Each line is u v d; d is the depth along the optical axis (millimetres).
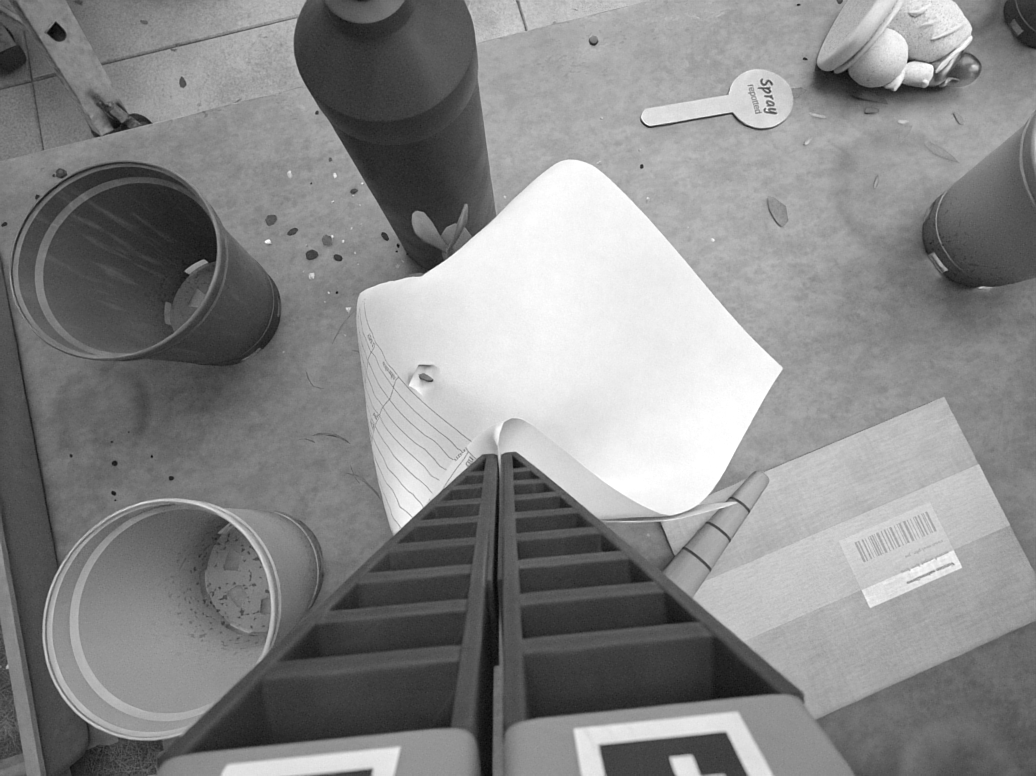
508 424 174
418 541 114
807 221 406
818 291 398
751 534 369
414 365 199
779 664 357
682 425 213
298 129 415
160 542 317
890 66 386
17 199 407
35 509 361
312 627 77
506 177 410
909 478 375
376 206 407
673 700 71
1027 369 390
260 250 402
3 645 356
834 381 389
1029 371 390
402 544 104
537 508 127
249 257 350
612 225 190
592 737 53
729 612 362
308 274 399
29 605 335
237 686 65
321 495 376
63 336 294
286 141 414
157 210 334
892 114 419
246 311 338
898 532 369
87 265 326
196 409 385
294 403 385
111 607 294
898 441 378
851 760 353
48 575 355
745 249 403
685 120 415
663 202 408
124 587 302
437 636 80
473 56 222
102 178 303
